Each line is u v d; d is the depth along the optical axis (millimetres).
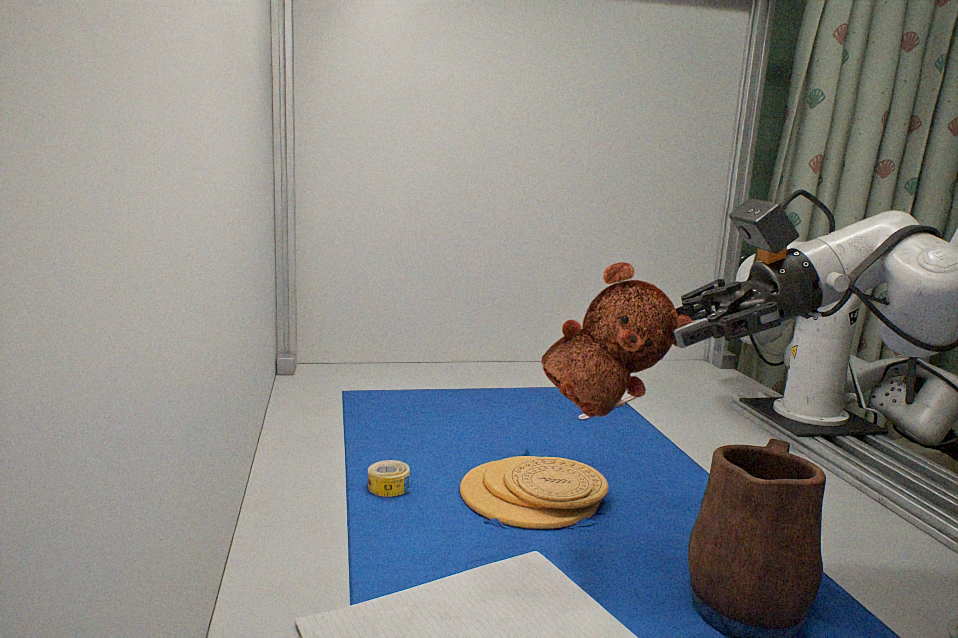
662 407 1371
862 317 2000
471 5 1425
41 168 289
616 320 745
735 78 1577
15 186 266
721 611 698
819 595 782
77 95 330
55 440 305
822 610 755
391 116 1444
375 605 722
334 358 1542
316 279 1493
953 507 962
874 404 1374
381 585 757
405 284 1535
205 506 660
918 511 946
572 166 1548
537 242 1574
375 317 1539
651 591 772
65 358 316
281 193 1399
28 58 277
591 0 1471
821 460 1133
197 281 618
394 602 729
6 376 259
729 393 1480
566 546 854
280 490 958
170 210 516
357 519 891
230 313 815
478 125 1485
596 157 1554
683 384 1525
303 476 1002
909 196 1922
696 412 1353
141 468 440
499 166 1515
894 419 1333
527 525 886
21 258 271
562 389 745
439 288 1553
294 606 717
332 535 852
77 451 331
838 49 1753
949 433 1394
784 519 658
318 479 996
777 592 665
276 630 680
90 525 349
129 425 414
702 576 709
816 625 729
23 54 273
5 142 258
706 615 719
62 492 313
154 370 471
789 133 1796
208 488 675
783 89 2543
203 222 646
